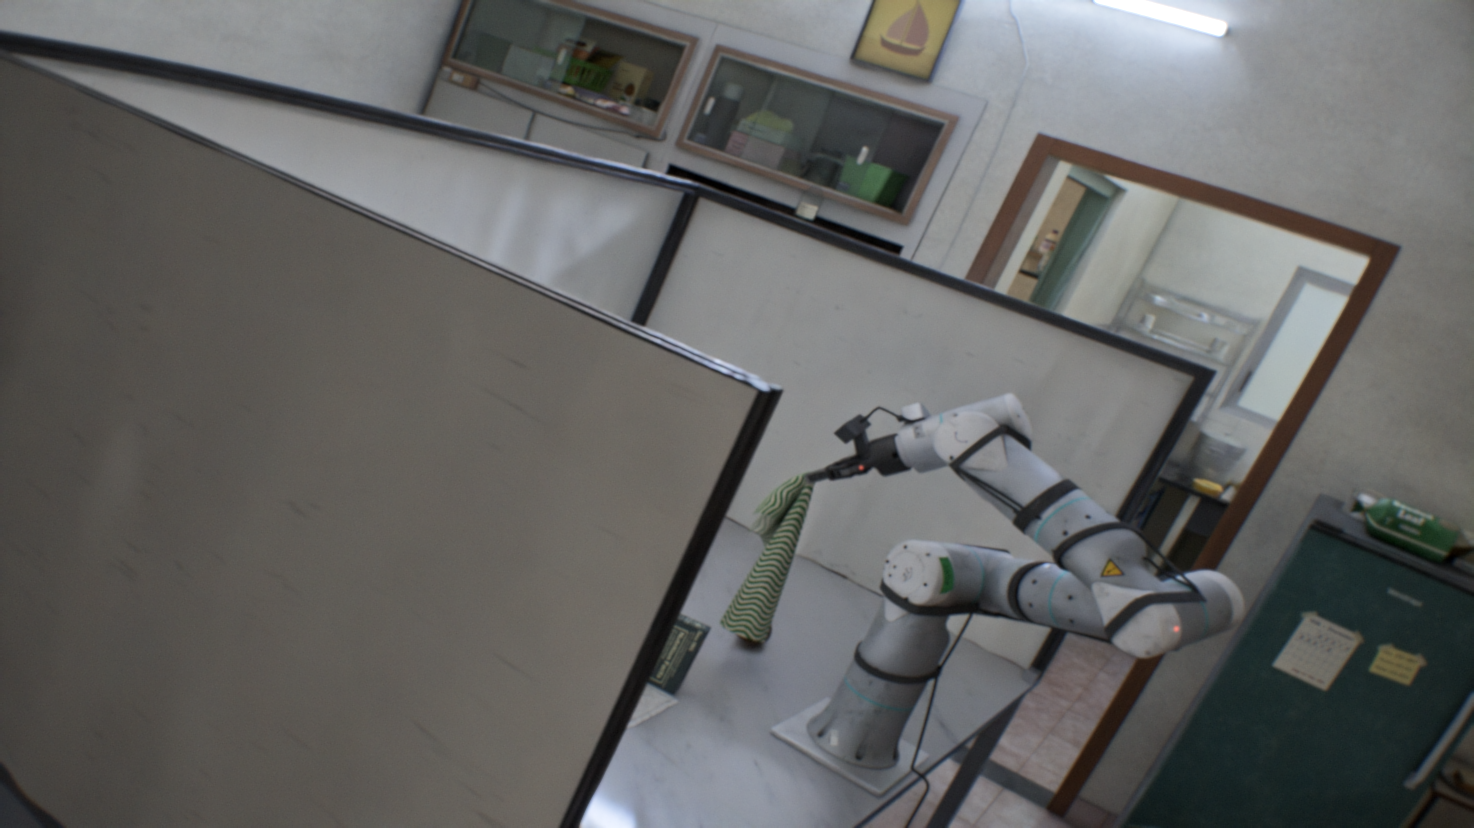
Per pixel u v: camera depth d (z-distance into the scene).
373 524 0.947
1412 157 3.106
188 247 1.043
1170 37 3.365
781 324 2.865
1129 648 1.559
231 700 1.036
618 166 2.631
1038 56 3.535
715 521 0.828
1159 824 2.883
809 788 1.827
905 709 1.922
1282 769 2.746
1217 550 3.403
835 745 1.932
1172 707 3.492
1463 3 2.994
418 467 0.921
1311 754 2.715
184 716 1.065
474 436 0.892
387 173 2.176
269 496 0.997
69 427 1.142
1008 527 2.613
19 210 1.184
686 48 4.028
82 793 1.185
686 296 2.988
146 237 1.063
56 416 1.154
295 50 3.951
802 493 2.049
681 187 2.874
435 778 0.919
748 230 2.897
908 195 4.190
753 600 2.052
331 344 0.956
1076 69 3.489
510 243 2.545
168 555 1.074
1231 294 5.986
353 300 0.942
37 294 1.158
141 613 1.103
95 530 1.128
